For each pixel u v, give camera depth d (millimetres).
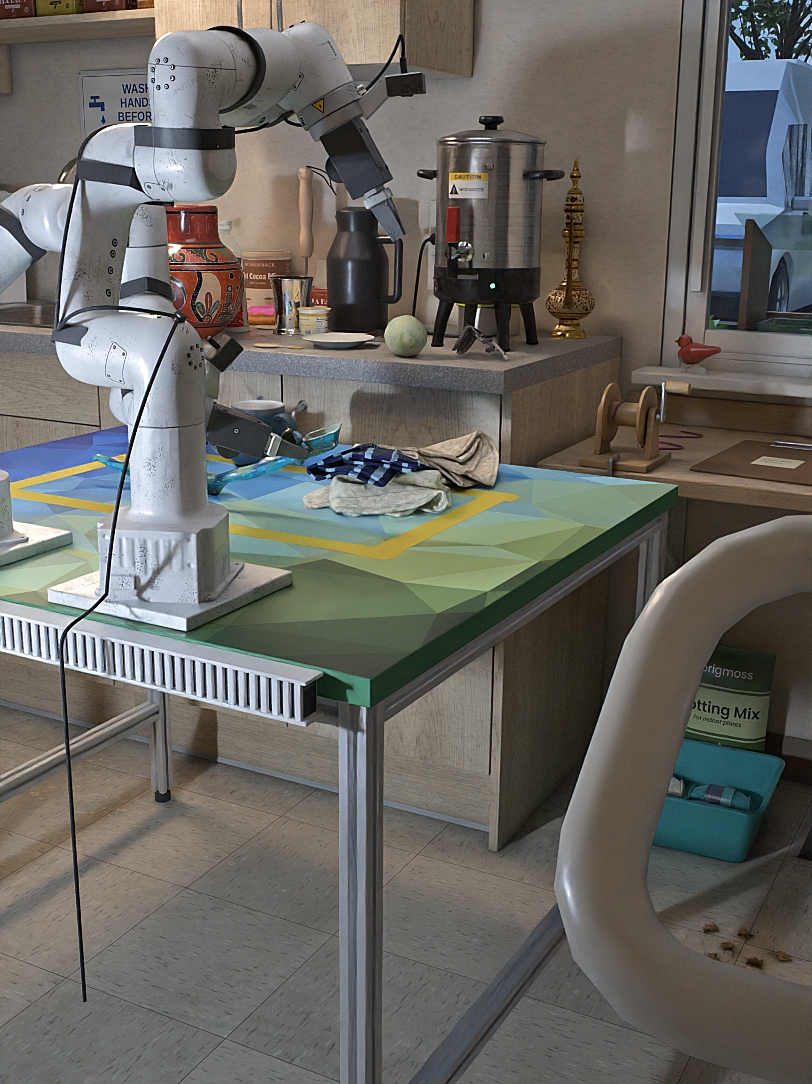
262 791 2593
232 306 2462
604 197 2568
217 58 1249
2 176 3302
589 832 367
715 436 2463
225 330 2611
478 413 2173
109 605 1287
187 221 2409
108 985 1952
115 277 1351
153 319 1274
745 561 409
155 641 1227
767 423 2498
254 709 1168
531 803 2497
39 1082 1736
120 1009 1895
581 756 2746
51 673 2907
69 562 1473
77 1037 1830
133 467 1304
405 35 2369
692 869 2309
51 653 1284
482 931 2108
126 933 2090
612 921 349
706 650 405
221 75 1256
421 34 2422
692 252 2501
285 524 1653
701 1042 328
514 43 2582
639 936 345
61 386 2606
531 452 2248
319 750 2589
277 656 1183
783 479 2075
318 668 1159
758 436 2468
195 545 1265
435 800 2482
